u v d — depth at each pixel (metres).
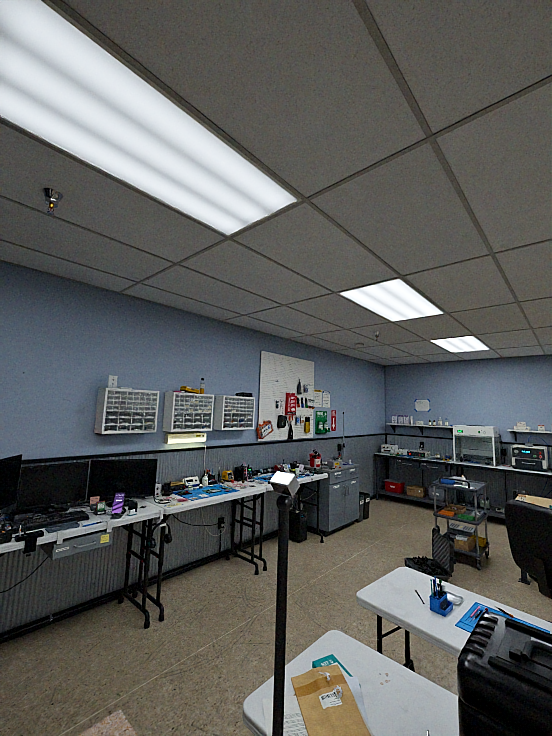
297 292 3.022
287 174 1.511
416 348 5.438
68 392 2.809
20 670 2.143
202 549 3.660
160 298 3.308
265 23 0.922
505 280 2.601
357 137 1.296
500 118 1.194
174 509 2.771
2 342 2.504
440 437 6.528
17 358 2.566
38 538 2.075
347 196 1.653
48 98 1.167
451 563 3.309
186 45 0.985
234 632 2.569
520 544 2.598
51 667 2.175
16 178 1.594
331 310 3.530
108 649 2.350
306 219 1.862
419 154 1.371
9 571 2.437
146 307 3.373
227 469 3.990
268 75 1.066
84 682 2.066
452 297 3.027
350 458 6.122
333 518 4.629
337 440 5.827
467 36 0.939
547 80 1.049
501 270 2.425
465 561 3.941
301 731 1.142
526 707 0.712
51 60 1.037
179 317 3.650
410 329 4.226
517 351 5.432
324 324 4.110
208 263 2.471
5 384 2.502
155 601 2.759
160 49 0.998
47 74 1.082
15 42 0.988
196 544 3.614
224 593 3.105
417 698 1.294
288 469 4.584
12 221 1.976
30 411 2.606
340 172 1.489
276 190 1.620
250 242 2.138
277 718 0.525
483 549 3.868
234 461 4.078
